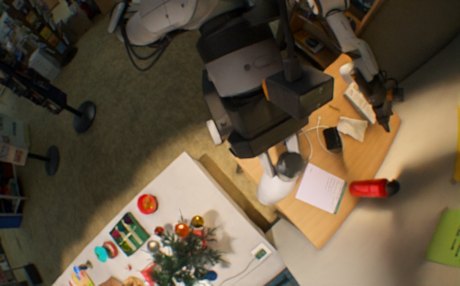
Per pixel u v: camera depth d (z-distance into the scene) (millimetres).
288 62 107
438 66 459
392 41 848
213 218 909
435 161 307
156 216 909
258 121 195
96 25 1910
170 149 1448
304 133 679
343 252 459
